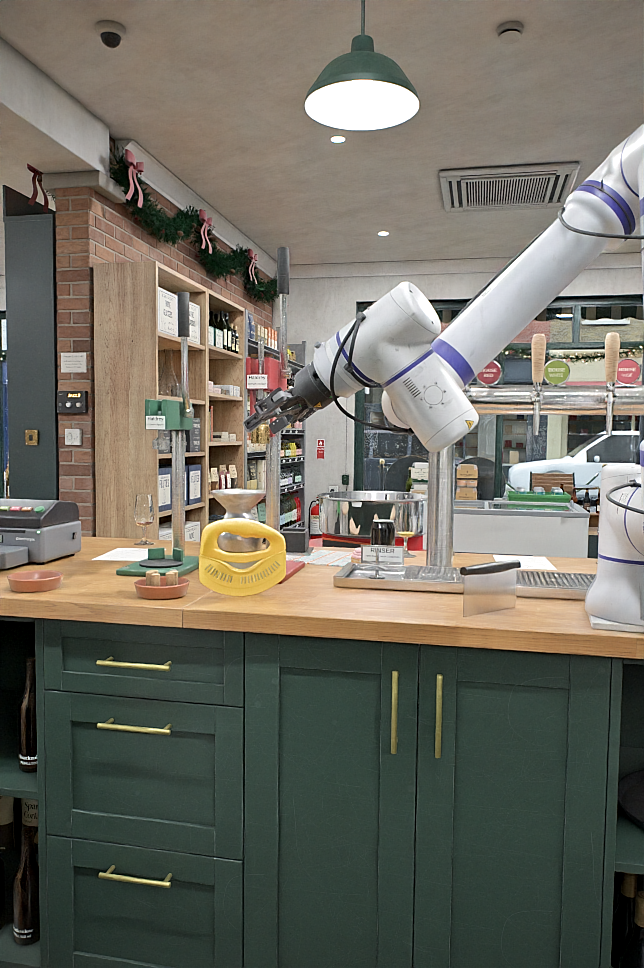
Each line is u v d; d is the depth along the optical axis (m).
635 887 1.538
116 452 4.058
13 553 1.886
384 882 1.478
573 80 3.470
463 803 1.443
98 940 1.628
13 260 4.106
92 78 3.505
